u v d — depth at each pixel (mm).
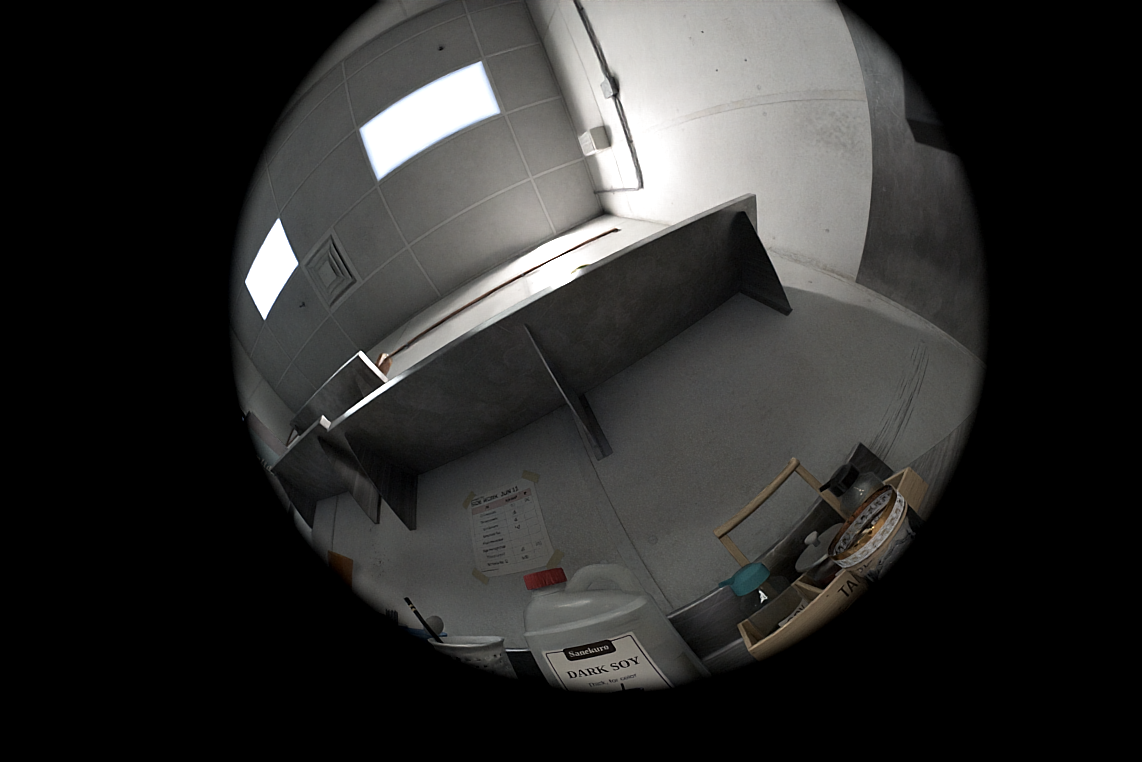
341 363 1388
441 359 343
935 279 198
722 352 497
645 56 650
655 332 544
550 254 1560
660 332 552
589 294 422
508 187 1639
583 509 315
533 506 332
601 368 517
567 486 357
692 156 847
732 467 300
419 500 350
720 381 441
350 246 1159
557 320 415
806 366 380
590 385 526
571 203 1931
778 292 514
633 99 903
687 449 355
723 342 519
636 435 410
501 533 288
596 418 467
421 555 221
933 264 195
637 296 472
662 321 538
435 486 387
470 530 293
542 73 1287
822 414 292
